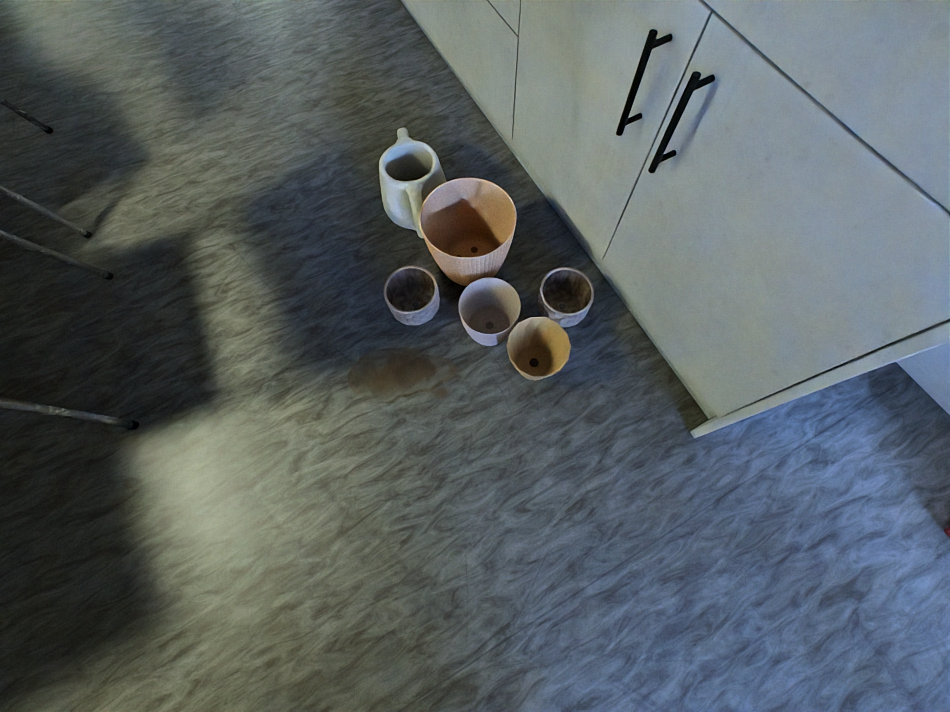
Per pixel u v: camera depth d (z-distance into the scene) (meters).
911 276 0.490
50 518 1.023
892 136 0.449
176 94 1.519
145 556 0.991
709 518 1.009
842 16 0.442
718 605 0.945
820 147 0.511
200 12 1.673
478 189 1.143
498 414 1.102
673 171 0.732
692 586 0.959
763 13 0.503
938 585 0.960
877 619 0.937
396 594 0.958
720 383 0.880
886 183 0.471
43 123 1.469
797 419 1.091
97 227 1.319
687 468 1.050
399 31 1.632
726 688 0.893
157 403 1.120
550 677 0.901
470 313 1.188
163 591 0.965
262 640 0.929
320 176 1.385
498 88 1.160
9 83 1.534
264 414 1.107
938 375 1.072
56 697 0.902
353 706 0.887
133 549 0.996
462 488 1.038
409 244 1.288
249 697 0.895
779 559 0.977
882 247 0.501
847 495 1.025
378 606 0.950
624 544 0.991
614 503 1.023
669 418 1.095
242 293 1.234
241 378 1.142
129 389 1.134
